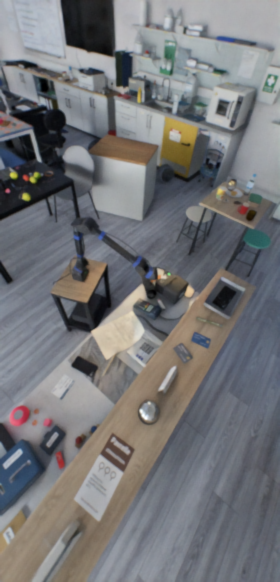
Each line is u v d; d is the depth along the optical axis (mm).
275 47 2797
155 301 1552
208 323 1117
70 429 1077
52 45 4609
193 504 1499
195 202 3678
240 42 2816
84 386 1195
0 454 1003
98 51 4049
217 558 1362
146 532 1407
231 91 2913
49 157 4262
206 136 3690
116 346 1339
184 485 1554
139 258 1394
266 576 1332
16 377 1897
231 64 3134
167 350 1018
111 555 1340
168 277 1551
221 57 3153
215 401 1890
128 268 2717
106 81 4336
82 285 1717
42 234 2973
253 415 1845
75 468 750
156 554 1355
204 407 1856
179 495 1521
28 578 607
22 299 2357
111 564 1320
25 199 2110
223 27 2967
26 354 2017
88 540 655
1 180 2205
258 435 1763
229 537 1418
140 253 2884
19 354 2013
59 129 3435
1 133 2856
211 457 1658
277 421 1831
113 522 681
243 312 2447
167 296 1529
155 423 844
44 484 954
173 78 3662
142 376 943
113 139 3023
